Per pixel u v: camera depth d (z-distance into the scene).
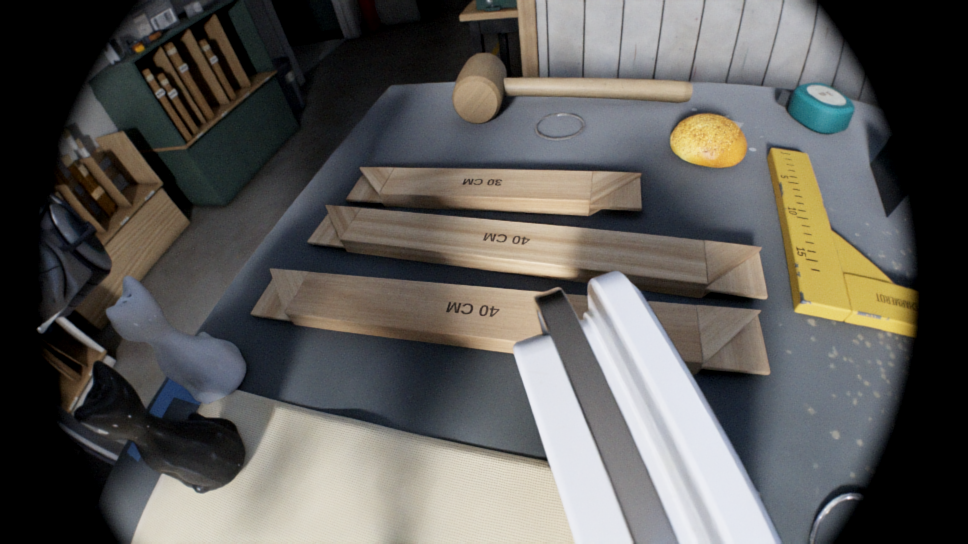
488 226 0.336
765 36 1.037
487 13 1.361
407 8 3.753
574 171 0.367
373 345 0.297
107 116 1.748
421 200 0.385
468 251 0.320
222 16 2.044
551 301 0.137
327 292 0.314
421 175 0.400
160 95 1.626
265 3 2.621
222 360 0.271
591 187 0.349
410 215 0.361
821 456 0.198
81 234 0.317
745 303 0.270
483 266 0.324
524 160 0.420
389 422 0.256
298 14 3.797
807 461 0.198
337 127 2.518
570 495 0.126
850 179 0.334
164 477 0.247
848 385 0.219
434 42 3.318
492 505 0.213
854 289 0.246
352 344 0.300
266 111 2.313
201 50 1.841
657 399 0.117
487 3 1.357
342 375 0.284
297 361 0.297
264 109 2.295
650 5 1.078
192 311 1.632
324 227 0.384
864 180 0.330
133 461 0.258
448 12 3.906
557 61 1.294
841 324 0.246
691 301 0.279
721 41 1.094
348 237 0.354
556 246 0.309
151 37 1.568
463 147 0.455
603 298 0.143
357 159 0.475
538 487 0.216
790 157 0.344
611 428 0.106
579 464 0.131
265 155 2.361
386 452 0.241
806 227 0.288
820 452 0.199
